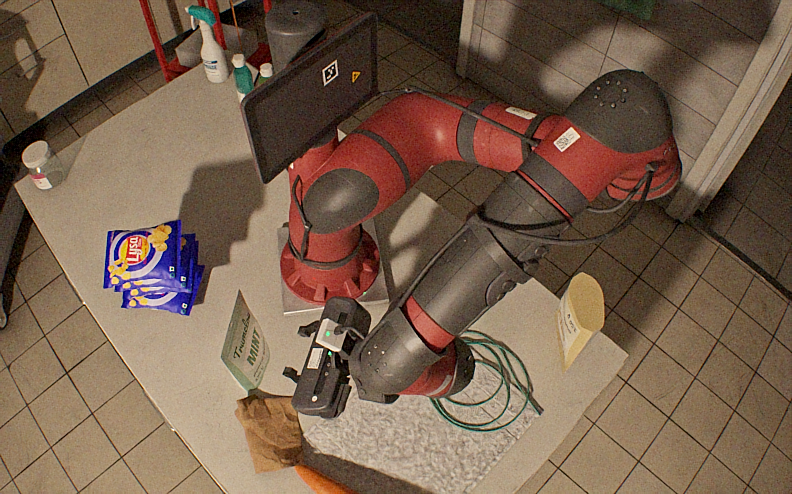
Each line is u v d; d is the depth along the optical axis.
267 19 0.675
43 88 2.371
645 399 1.830
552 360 1.081
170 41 2.867
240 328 0.956
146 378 1.054
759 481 1.630
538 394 1.043
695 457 1.702
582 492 1.660
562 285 2.088
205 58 1.464
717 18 1.584
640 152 0.572
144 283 1.040
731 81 1.688
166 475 1.684
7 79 2.184
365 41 0.789
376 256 1.184
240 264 1.203
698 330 1.974
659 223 2.254
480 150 0.853
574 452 1.736
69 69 2.422
